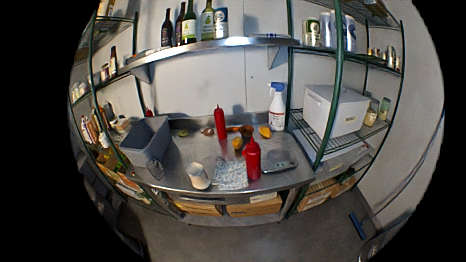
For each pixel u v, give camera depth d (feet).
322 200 2.748
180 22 1.564
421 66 0.748
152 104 2.427
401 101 1.700
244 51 2.384
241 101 2.777
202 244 1.877
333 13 1.029
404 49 1.157
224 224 2.378
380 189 1.967
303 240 2.065
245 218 2.624
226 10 1.407
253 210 2.489
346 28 1.056
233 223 2.442
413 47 0.843
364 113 1.802
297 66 2.644
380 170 2.257
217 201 1.397
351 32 1.095
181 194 1.319
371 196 2.252
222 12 1.387
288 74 2.591
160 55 1.375
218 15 1.396
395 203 1.018
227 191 1.395
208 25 1.728
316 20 1.555
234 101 2.753
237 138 2.183
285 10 2.097
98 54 1.213
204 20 1.677
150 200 2.330
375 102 1.795
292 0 1.996
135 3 1.174
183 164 1.744
